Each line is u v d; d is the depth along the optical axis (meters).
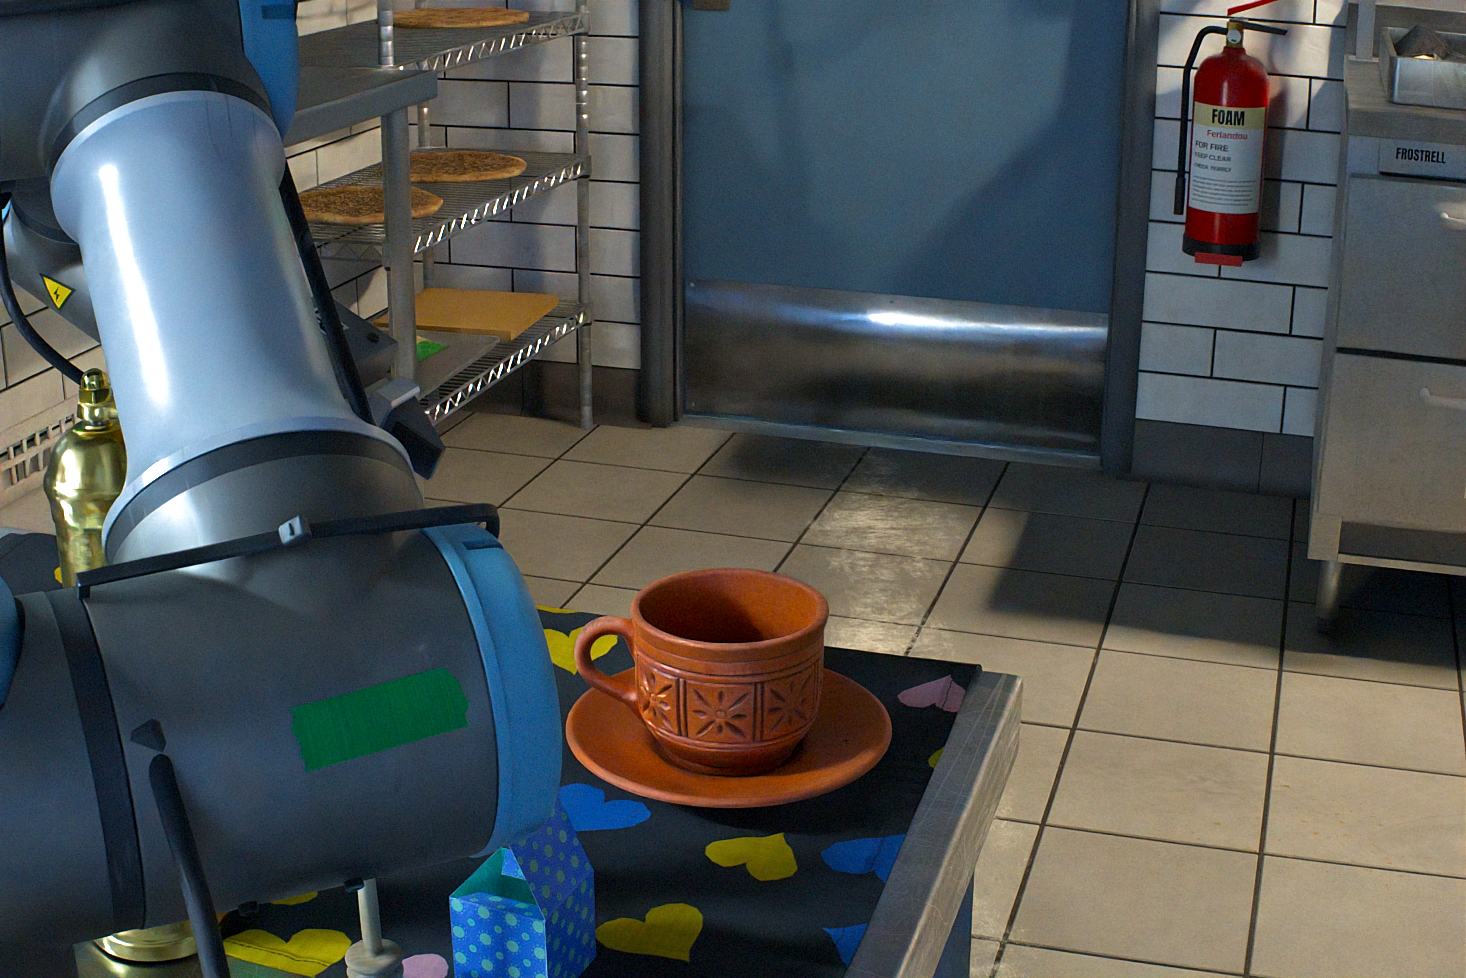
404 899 0.720
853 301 4.023
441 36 3.476
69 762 0.425
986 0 3.735
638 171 3.995
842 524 3.620
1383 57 3.041
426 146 4.060
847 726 0.834
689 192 4.057
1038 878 2.419
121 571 0.454
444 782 0.468
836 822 0.780
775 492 3.785
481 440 4.080
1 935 0.429
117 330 0.526
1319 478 3.010
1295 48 3.508
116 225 0.535
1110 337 3.845
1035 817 2.570
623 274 4.082
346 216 3.322
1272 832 2.518
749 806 0.760
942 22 3.777
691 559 3.451
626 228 4.046
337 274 3.994
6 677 0.428
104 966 0.670
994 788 0.858
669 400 4.162
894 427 4.085
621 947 0.692
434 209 3.390
